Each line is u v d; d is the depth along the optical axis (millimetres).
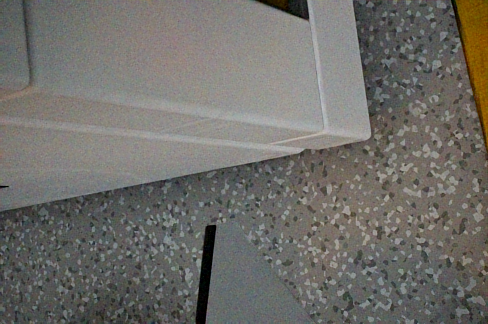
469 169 401
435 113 409
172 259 475
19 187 414
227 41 309
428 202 409
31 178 389
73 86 237
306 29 365
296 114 345
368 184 424
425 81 412
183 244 472
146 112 274
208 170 444
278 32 343
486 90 397
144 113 275
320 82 370
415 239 412
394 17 420
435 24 411
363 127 399
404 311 413
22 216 525
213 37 302
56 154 332
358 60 407
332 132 373
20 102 237
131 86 258
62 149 322
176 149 359
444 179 406
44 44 230
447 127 406
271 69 334
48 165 357
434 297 407
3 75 216
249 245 153
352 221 427
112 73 252
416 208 412
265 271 143
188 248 470
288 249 442
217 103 297
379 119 422
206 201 466
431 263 408
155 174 432
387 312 417
